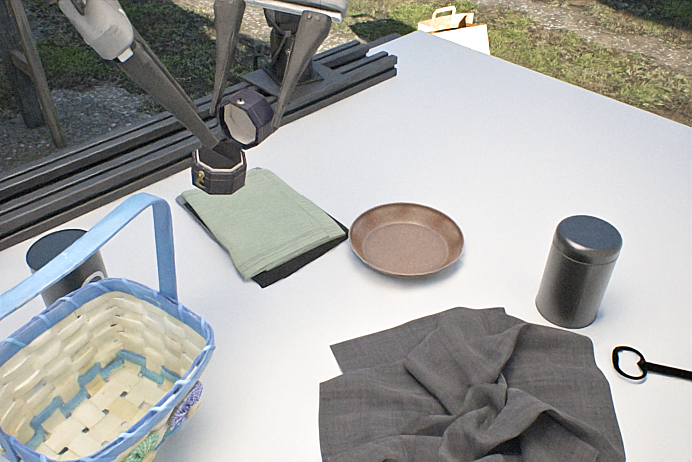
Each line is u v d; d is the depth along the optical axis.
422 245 0.828
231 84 3.126
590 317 0.714
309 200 0.893
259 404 0.641
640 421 0.625
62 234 0.672
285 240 0.809
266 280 0.777
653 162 0.991
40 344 0.570
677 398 0.647
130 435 0.482
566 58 3.404
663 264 0.806
